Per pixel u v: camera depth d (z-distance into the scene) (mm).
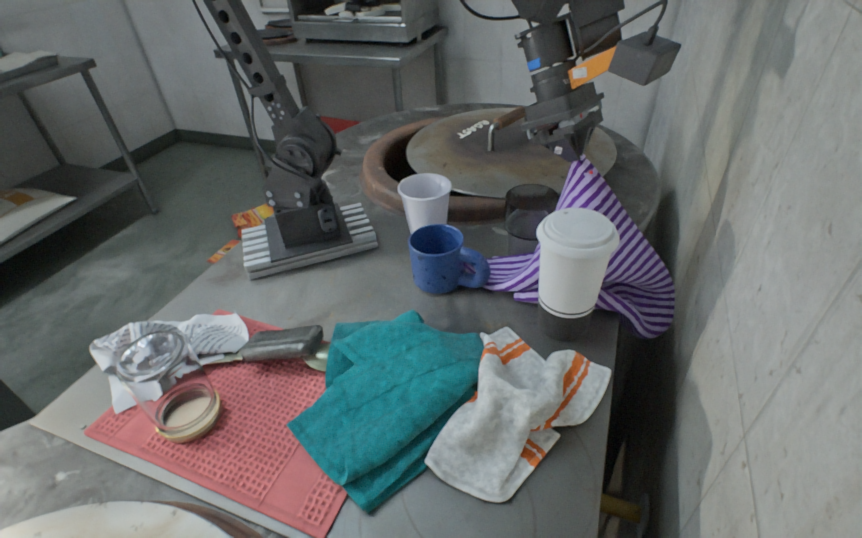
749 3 716
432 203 751
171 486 507
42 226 2240
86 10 2827
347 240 791
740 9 771
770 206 457
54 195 2338
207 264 2333
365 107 2850
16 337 1992
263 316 709
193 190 2960
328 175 1072
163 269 2319
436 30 2310
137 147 3294
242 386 602
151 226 2645
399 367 551
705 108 906
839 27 383
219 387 603
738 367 457
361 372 562
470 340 600
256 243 811
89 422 576
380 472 491
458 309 699
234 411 573
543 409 511
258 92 656
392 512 473
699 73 1067
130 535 429
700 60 1092
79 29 2810
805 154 400
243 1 2715
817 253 344
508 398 498
